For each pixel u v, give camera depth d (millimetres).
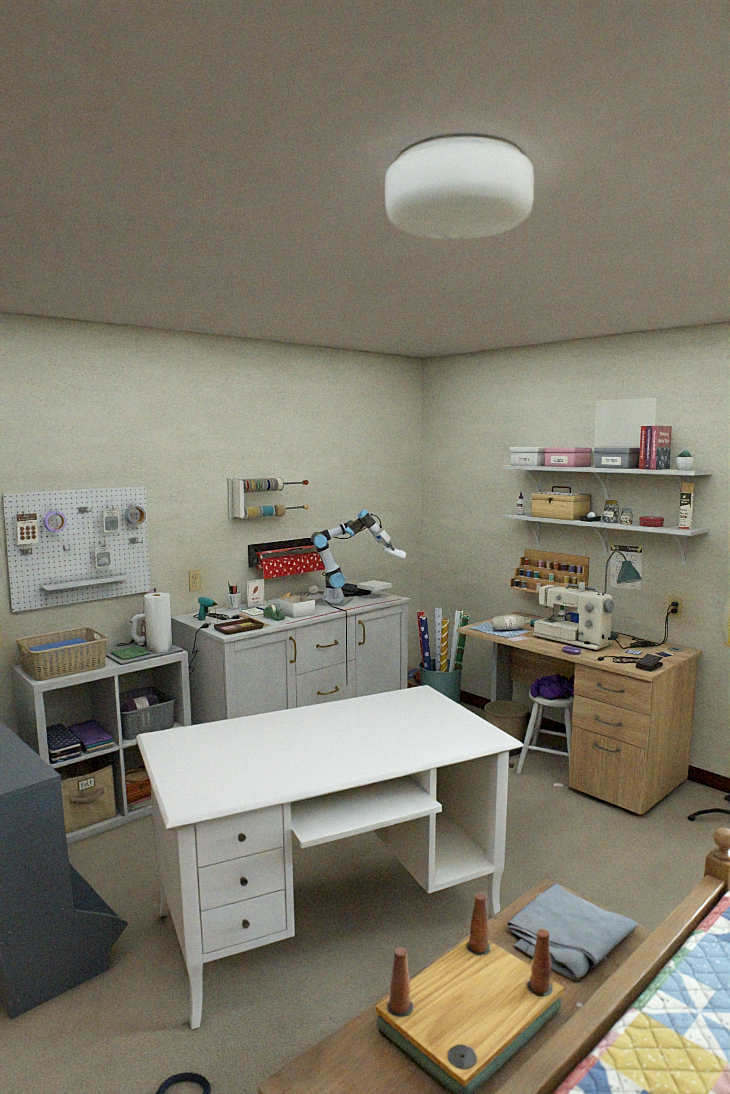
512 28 958
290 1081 1410
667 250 2093
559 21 937
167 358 3555
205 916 2035
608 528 3892
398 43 1000
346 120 1254
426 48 1013
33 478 3167
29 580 3181
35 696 2917
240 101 1175
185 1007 2154
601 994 1438
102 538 3400
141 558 3551
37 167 1434
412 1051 1452
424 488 4942
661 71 1062
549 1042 1317
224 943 2074
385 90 1143
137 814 3298
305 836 2082
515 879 2829
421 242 2043
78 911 2215
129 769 3496
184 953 2054
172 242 2016
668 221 1815
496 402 4393
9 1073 1879
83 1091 1834
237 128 1281
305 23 947
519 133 1305
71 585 3222
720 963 1536
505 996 1562
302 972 2316
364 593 4243
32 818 2081
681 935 1630
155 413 3543
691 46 987
